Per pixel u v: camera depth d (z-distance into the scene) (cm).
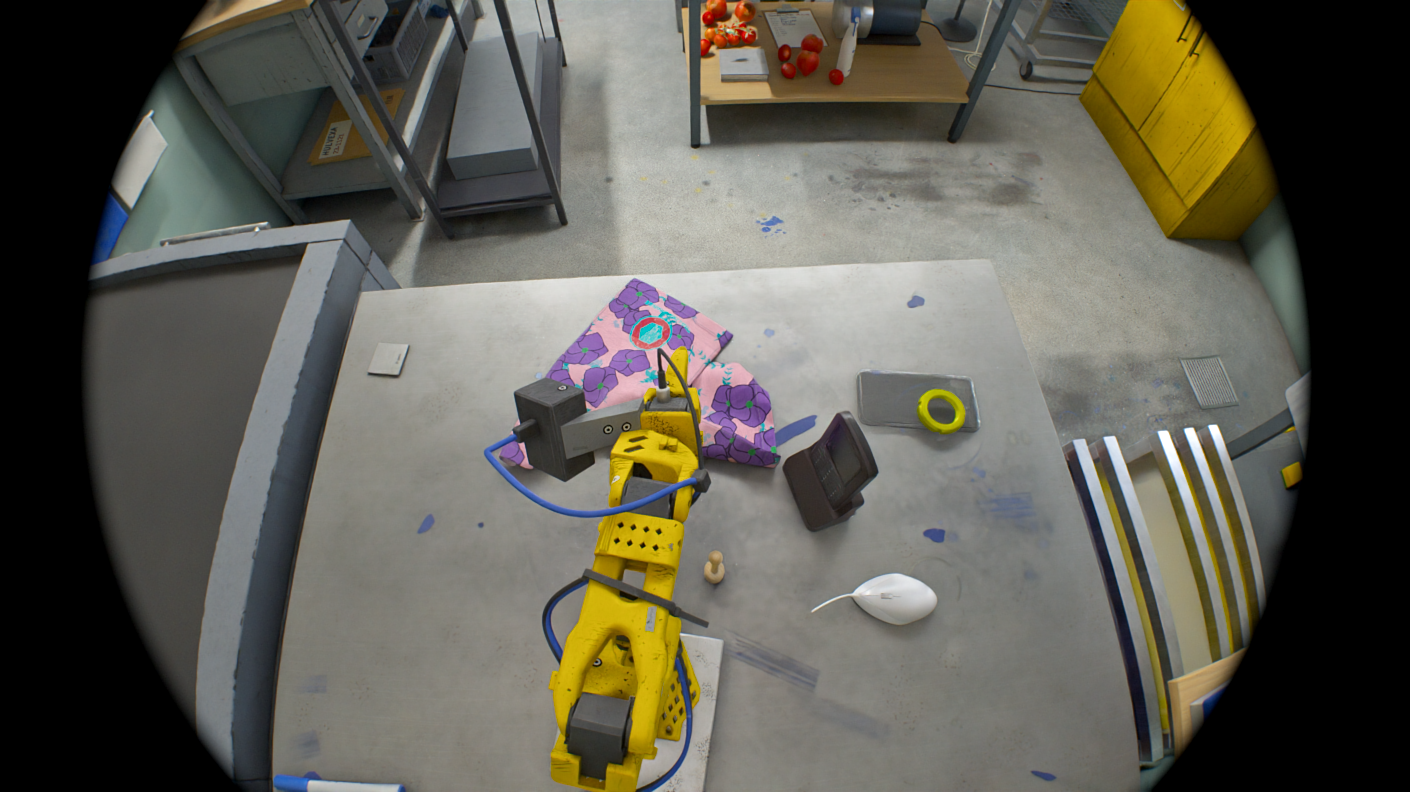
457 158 178.5
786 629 52.3
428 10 237.1
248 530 54.5
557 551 55.9
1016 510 57.4
